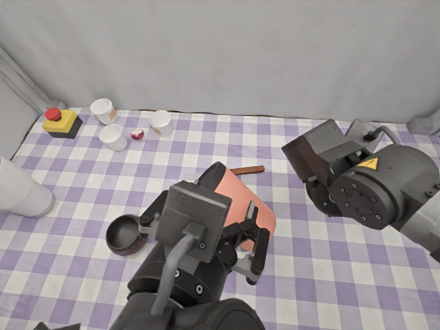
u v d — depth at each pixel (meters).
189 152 0.643
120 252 0.464
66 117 0.653
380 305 0.447
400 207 0.186
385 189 0.189
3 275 0.496
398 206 0.186
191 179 0.593
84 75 0.631
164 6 0.448
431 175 0.191
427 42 0.466
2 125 0.621
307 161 0.276
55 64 0.602
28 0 0.467
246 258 0.230
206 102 0.679
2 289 0.482
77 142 0.673
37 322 0.451
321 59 0.519
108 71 0.601
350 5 0.418
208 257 0.147
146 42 0.524
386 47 0.478
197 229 0.138
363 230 0.520
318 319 0.439
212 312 0.105
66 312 0.458
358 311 0.443
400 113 0.640
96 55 0.560
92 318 0.451
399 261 0.486
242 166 0.615
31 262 0.508
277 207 0.554
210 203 0.145
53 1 0.459
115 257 0.507
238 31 0.477
